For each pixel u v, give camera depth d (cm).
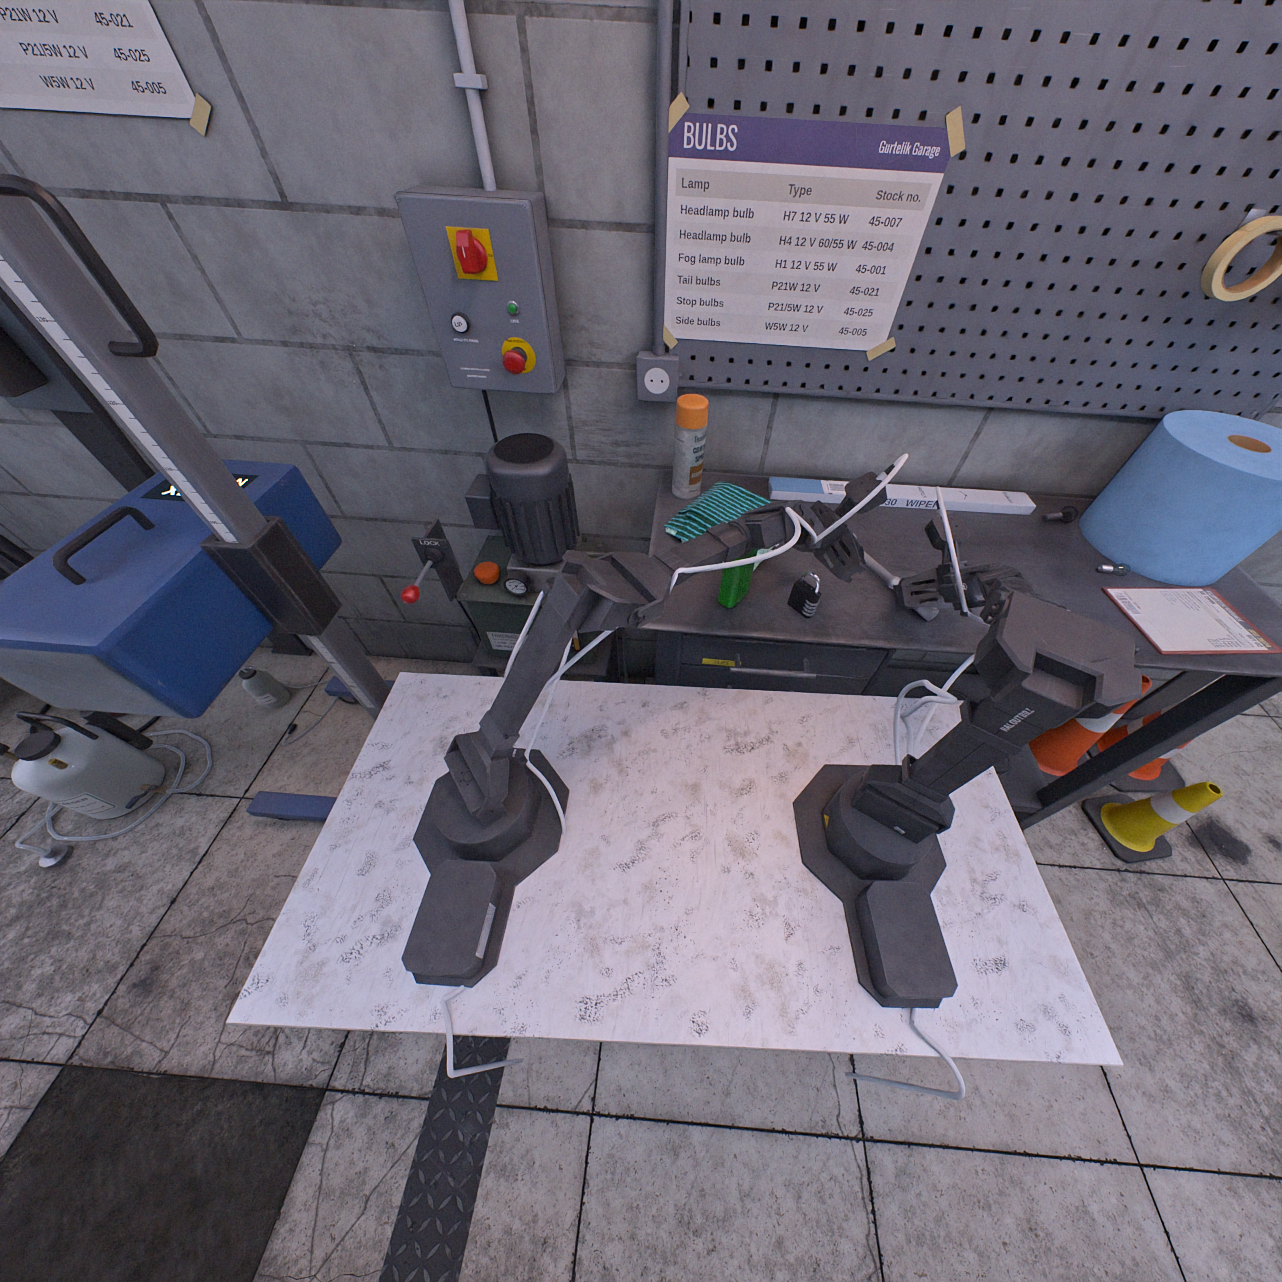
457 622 164.2
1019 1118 106.6
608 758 75.8
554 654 51.4
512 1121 103.3
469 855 62.9
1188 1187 100.7
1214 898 137.8
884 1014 56.1
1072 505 109.9
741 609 84.2
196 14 66.2
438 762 74.3
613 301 88.8
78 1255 90.0
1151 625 84.8
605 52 66.3
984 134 68.4
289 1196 95.4
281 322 95.4
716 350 92.3
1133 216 73.9
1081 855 144.3
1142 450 91.4
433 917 56.2
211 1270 89.5
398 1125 102.3
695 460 98.6
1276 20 59.5
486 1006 55.2
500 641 127.6
